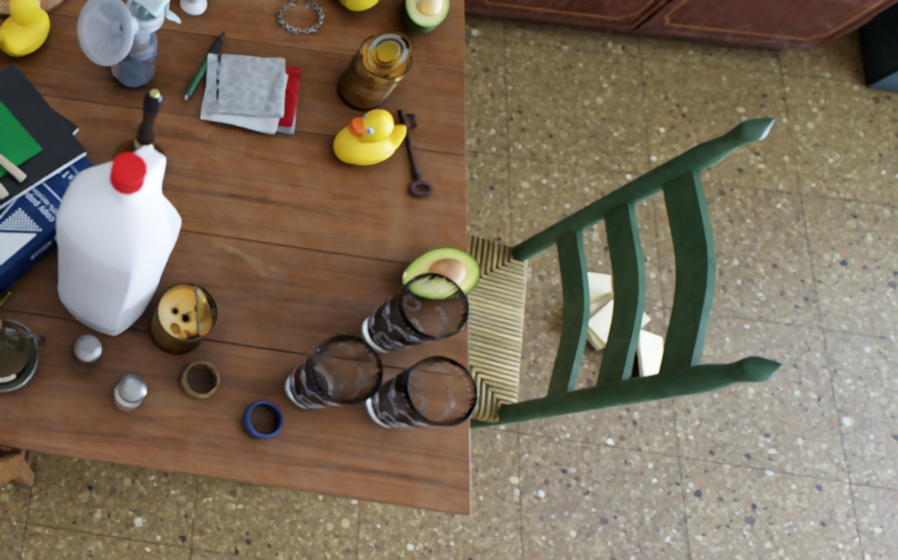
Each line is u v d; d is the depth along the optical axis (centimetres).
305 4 97.4
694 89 182.5
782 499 152.8
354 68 88.0
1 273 78.7
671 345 83.8
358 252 86.8
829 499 153.0
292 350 83.0
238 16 96.6
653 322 163.9
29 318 83.6
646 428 156.7
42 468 152.1
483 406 112.9
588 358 161.2
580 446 155.3
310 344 83.3
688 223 86.7
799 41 173.9
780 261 168.9
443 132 91.9
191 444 79.7
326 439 80.1
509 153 176.3
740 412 158.1
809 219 172.2
